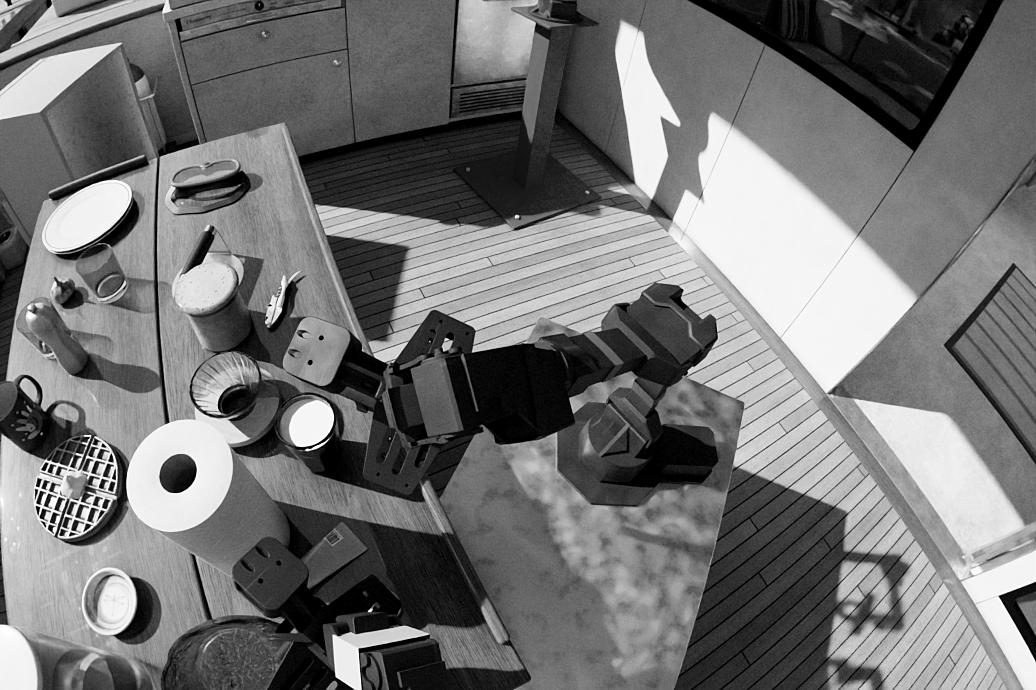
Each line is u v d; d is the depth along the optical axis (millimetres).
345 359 354
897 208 1334
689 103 1956
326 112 2047
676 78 1960
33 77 1108
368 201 2119
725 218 2028
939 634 1265
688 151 2071
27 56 1404
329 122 2094
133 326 775
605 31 2209
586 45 2372
